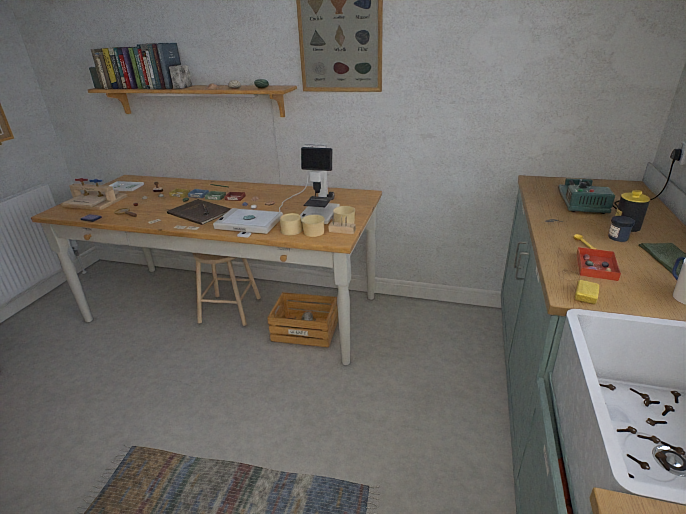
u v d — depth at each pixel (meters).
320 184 2.247
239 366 2.432
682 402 1.272
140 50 2.469
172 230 2.239
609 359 1.325
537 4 2.032
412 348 2.517
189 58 2.601
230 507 1.721
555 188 2.199
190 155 2.920
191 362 2.474
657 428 1.196
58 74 2.891
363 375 2.339
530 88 2.204
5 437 2.059
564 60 2.109
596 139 2.234
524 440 1.553
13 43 2.783
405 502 1.720
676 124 2.010
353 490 1.767
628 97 2.112
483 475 1.810
